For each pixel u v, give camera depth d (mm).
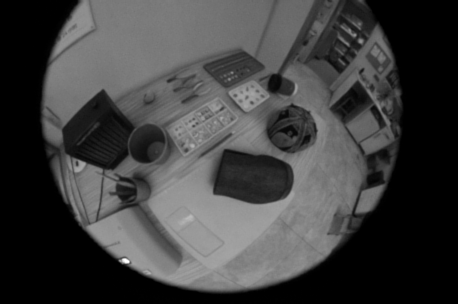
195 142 371
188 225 244
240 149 389
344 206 839
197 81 518
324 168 1148
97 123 178
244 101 493
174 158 343
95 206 186
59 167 189
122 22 230
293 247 626
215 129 412
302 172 368
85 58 205
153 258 118
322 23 1533
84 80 243
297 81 1945
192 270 153
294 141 337
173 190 292
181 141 371
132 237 136
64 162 205
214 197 300
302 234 708
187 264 165
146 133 309
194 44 493
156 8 270
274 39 707
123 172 283
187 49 490
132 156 238
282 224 793
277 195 223
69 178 185
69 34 111
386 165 806
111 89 357
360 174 1108
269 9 568
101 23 180
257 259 574
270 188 220
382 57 781
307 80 2048
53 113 166
